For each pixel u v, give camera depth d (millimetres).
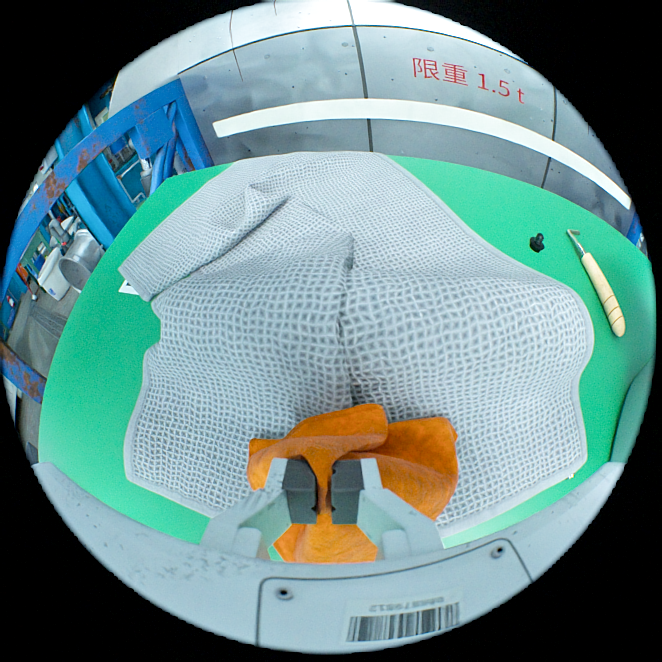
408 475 111
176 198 402
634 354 141
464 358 136
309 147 671
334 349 138
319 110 553
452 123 492
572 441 124
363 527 67
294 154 375
